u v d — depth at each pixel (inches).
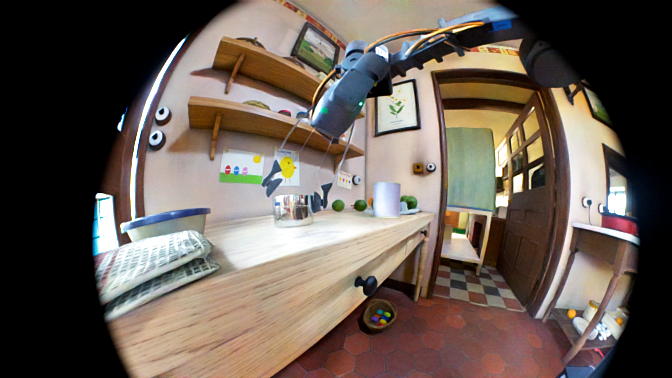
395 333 31.15
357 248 5.68
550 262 20.95
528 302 28.33
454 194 54.78
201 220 5.05
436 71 22.71
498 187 80.50
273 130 16.70
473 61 14.50
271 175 6.73
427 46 3.02
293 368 19.68
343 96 4.71
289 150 23.11
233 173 15.37
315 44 14.01
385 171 43.62
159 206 5.89
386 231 7.98
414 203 21.68
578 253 12.42
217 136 10.86
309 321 5.70
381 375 20.17
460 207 55.45
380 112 38.15
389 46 21.37
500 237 61.43
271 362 3.83
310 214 8.17
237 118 10.29
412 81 28.30
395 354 25.01
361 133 41.67
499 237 61.80
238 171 16.01
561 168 13.32
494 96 30.80
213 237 4.90
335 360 23.29
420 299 44.69
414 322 34.48
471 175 48.56
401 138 37.76
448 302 41.49
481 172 45.68
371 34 16.08
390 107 35.82
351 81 4.28
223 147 12.46
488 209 48.22
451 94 42.57
